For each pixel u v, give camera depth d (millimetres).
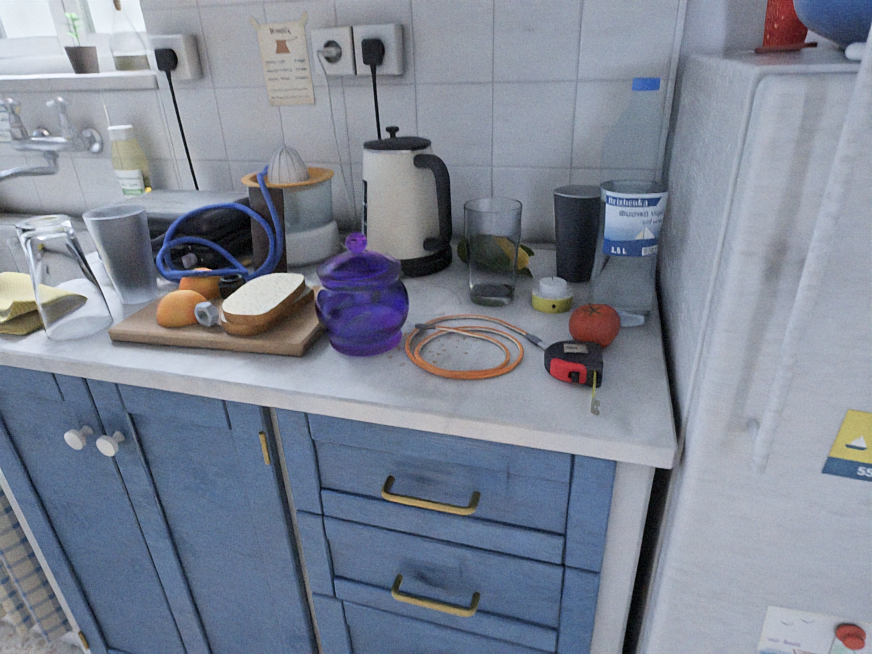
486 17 977
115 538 967
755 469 471
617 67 953
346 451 712
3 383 849
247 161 1235
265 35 1100
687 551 583
